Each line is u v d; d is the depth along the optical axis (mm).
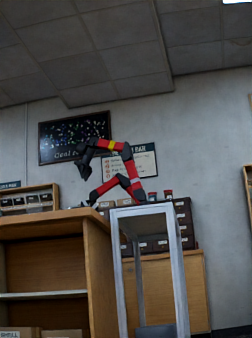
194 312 3933
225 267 4473
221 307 4353
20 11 3562
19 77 4971
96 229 2520
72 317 2581
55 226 2508
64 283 2656
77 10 3645
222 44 4658
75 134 5261
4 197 5200
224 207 4667
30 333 2282
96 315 2239
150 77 4859
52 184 4993
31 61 4693
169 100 5172
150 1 3608
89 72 4655
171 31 4394
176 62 4973
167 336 2378
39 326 2601
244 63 5058
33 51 4171
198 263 4068
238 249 4502
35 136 5383
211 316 4345
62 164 5193
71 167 5158
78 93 5061
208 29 4386
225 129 4928
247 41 4616
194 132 4991
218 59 4955
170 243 2421
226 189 4722
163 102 5179
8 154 5385
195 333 3886
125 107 5256
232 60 4986
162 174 4916
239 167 4765
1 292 2635
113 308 2624
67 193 5070
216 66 5102
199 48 4720
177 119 5079
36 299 2624
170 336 2375
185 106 5109
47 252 2738
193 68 5119
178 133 5025
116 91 5093
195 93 5135
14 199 5036
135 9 3705
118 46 4238
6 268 2759
